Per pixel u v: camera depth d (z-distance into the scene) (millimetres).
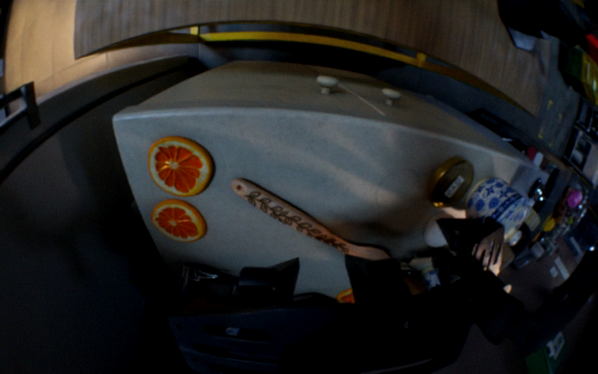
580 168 1209
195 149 189
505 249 482
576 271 58
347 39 878
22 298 92
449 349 68
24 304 92
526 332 78
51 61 544
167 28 206
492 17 189
